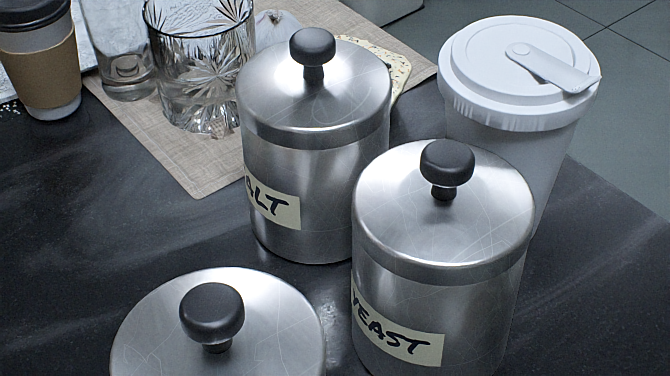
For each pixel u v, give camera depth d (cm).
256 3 81.4
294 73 52.9
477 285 43.3
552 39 51.7
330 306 55.3
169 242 59.4
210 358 37.7
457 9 240.4
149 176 64.3
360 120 50.2
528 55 50.0
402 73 66.6
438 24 235.0
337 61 53.8
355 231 45.3
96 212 61.6
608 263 57.8
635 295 55.8
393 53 68.3
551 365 51.9
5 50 63.4
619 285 56.4
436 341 46.2
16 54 63.2
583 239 59.3
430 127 68.2
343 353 52.7
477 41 51.6
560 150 51.9
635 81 215.8
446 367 48.0
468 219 43.8
